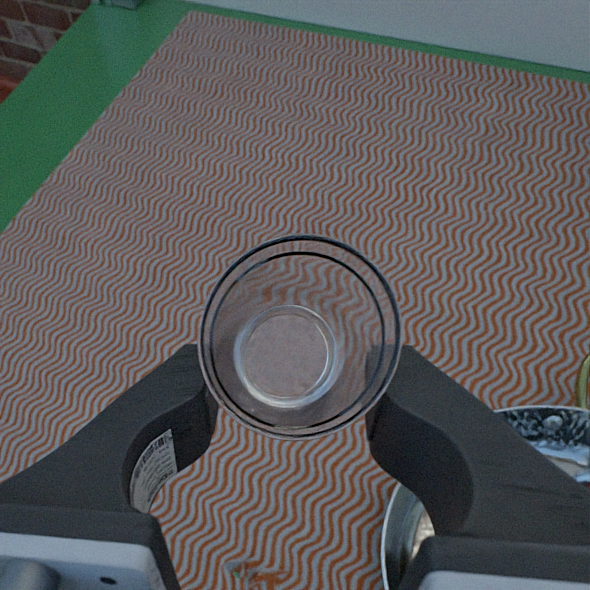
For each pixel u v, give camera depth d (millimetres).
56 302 523
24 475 99
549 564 64
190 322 489
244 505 413
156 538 77
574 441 382
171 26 670
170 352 479
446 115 537
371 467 409
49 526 77
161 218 545
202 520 414
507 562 65
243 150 563
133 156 587
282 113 576
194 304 496
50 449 460
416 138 532
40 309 523
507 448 91
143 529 75
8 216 583
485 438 93
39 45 1673
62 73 668
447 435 95
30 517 79
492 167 503
